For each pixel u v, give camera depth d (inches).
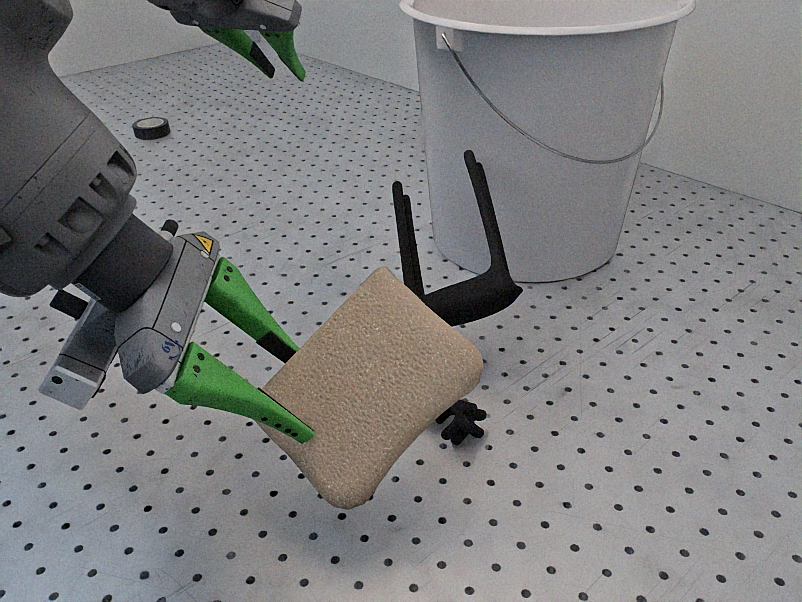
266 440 22.03
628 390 23.27
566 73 23.27
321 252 31.55
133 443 21.93
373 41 51.95
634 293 28.04
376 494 19.94
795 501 19.33
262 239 32.73
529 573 17.70
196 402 14.49
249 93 51.28
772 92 32.05
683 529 18.66
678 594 17.11
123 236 13.94
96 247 13.38
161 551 18.58
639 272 29.34
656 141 37.47
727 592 17.12
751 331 25.74
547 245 27.66
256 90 51.83
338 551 18.40
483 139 25.53
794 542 18.24
